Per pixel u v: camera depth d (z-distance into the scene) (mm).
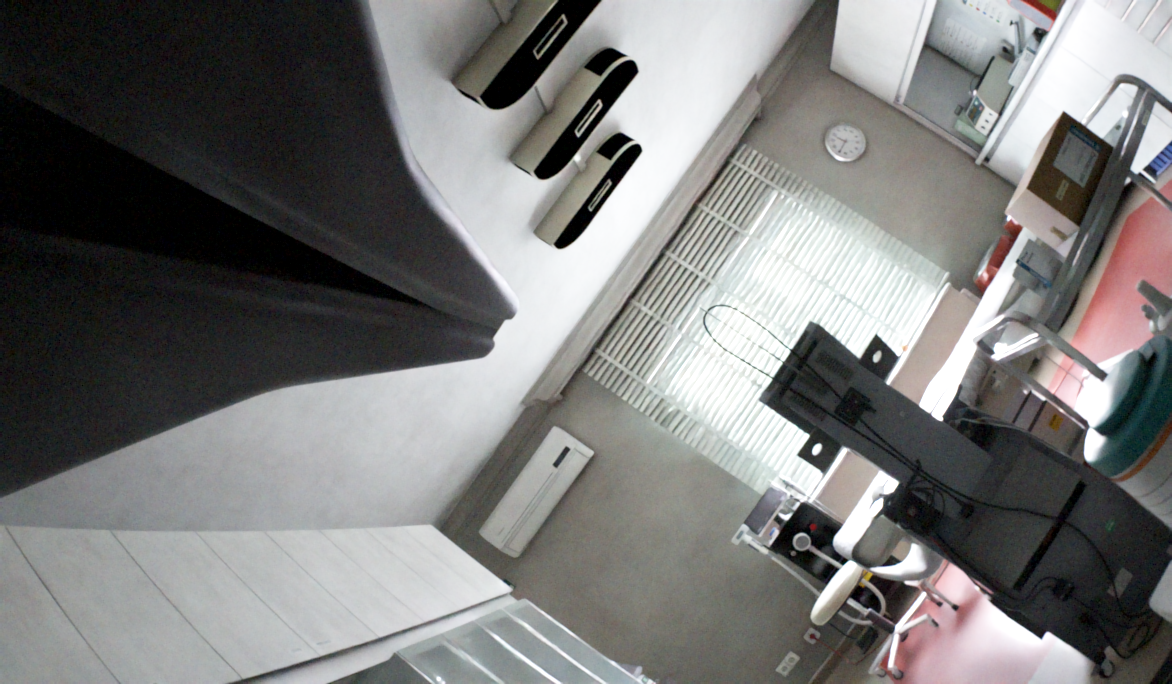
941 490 1905
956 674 2707
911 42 4423
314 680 1813
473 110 2710
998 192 5012
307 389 2818
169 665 1375
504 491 5200
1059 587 1652
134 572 1592
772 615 4748
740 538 4388
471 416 4456
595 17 3015
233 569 1996
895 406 2045
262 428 2688
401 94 2319
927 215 5074
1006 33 4272
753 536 4873
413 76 2314
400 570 2938
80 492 1954
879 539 2692
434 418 4016
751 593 4801
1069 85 3664
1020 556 1747
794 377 2128
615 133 3834
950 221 5037
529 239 3752
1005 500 1852
